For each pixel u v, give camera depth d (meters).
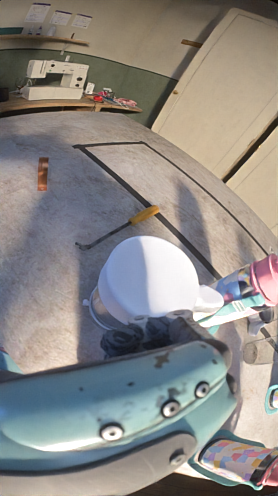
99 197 0.357
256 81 0.449
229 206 0.581
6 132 0.385
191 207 0.466
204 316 0.244
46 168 0.290
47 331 0.194
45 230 0.271
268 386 0.242
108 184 0.391
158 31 0.665
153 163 0.538
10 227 0.248
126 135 0.617
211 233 0.436
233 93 0.576
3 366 0.500
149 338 0.055
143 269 0.125
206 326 0.263
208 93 0.657
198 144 0.894
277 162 0.668
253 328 0.294
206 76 0.587
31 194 0.298
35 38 0.377
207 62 0.515
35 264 0.235
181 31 0.584
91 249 0.285
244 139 0.702
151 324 0.055
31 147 0.378
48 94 0.704
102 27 0.525
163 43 0.767
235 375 0.241
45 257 0.247
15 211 0.266
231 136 0.744
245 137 0.692
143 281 0.120
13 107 0.571
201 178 0.621
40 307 0.207
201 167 0.702
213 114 0.726
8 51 0.383
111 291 0.110
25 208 0.277
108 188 0.383
